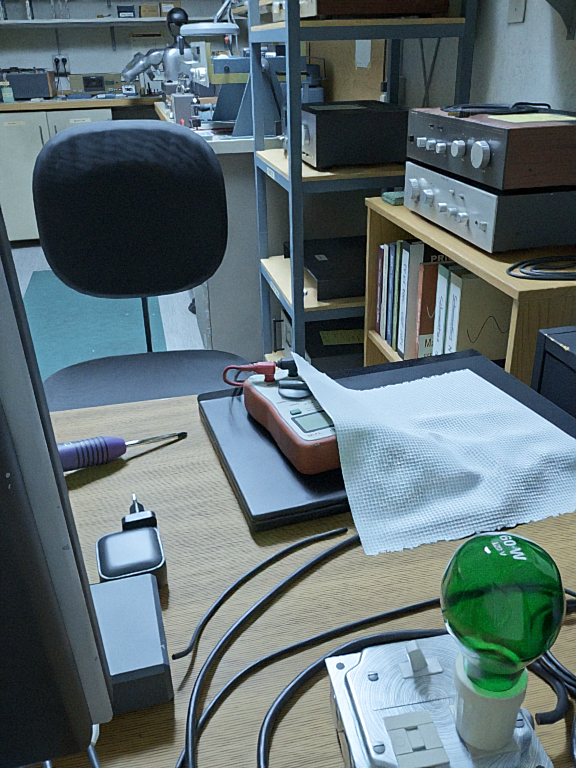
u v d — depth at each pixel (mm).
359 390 819
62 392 1452
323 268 2043
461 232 1334
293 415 689
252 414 755
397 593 553
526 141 1156
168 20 3767
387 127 1814
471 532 615
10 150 4136
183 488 691
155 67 4115
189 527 635
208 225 1566
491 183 1211
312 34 1625
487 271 1178
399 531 613
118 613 489
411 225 1482
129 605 495
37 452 266
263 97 2221
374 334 1860
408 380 847
